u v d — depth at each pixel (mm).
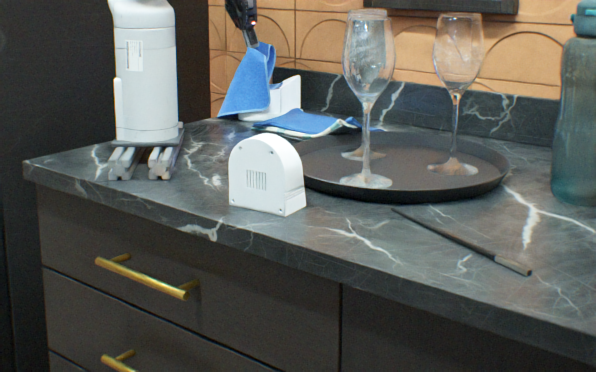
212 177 1113
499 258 798
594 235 878
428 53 1405
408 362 808
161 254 1051
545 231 891
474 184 995
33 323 1508
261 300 938
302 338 903
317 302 878
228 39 1729
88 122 1541
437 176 1094
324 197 1019
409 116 1436
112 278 1137
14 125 1415
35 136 1452
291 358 921
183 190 1053
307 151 1225
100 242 1141
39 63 1437
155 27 1139
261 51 1473
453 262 804
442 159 1184
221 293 984
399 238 872
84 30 1502
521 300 715
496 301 713
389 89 1455
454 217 940
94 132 1555
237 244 919
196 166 1171
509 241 861
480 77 1347
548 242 857
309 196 1024
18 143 1427
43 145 1469
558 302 711
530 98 1278
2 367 1471
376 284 793
